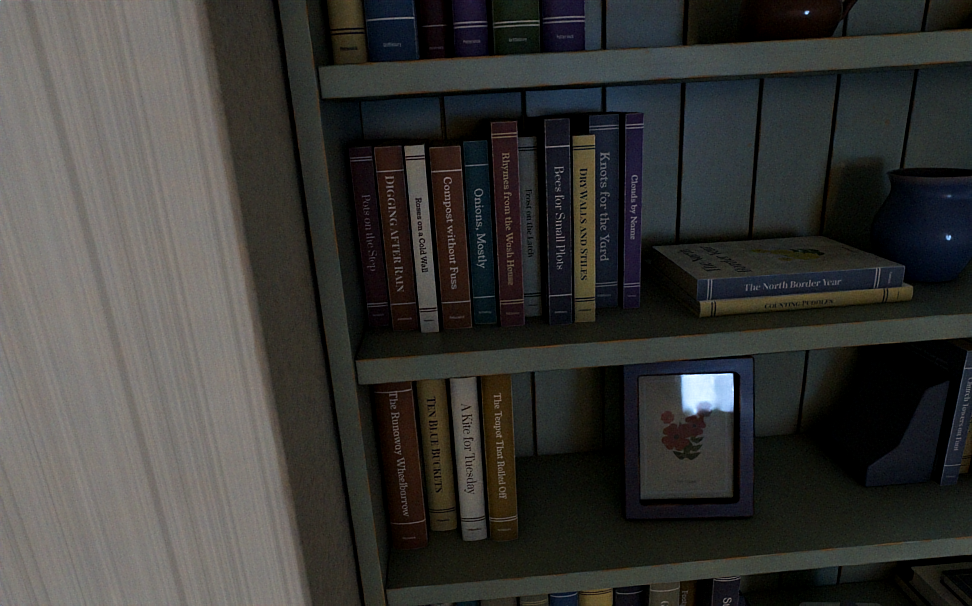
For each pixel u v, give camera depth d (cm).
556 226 58.5
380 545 63.3
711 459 71.4
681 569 65.3
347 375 55.6
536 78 49.4
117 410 39.4
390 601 64.4
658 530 70.1
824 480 77.1
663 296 68.2
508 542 69.7
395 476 66.6
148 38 33.0
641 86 72.3
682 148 74.9
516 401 83.9
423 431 68.4
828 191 77.6
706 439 71.2
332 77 48.5
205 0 33.0
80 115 33.9
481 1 52.3
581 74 49.5
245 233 36.9
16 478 40.5
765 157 75.7
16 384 38.5
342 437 57.5
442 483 70.4
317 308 54.3
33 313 37.2
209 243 36.5
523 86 49.6
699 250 71.5
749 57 49.9
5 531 41.6
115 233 36.0
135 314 37.5
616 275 64.9
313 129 49.1
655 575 65.3
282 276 44.0
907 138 76.2
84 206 35.4
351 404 56.5
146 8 32.5
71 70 33.2
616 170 61.5
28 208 35.3
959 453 73.5
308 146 49.4
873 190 77.8
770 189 77.0
